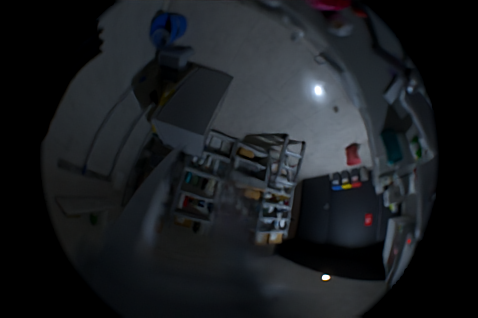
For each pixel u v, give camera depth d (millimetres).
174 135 808
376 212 1158
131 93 711
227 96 1349
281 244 2516
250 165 2256
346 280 515
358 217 1605
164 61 702
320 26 80
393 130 158
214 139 2104
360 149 1408
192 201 1632
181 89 785
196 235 1761
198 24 490
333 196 2621
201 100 820
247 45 697
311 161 2392
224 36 628
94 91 235
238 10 366
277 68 859
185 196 1663
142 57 534
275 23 436
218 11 375
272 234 2073
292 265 1671
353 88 243
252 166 2394
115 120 640
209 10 357
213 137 2111
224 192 75
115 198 870
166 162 70
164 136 862
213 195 2150
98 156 505
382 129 205
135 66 532
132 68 512
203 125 761
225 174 83
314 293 569
